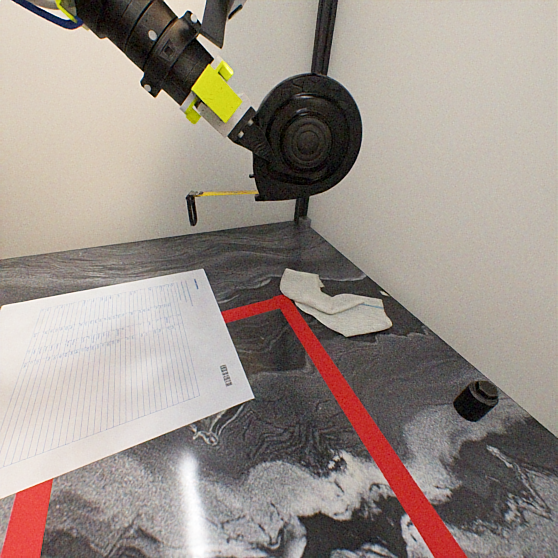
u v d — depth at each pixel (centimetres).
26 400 34.3
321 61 59.6
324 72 61.2
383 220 55.3
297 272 58.1
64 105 48.4
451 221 42.5
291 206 82.1
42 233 58.3
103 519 25.9
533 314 35.2
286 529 26.3
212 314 49.1
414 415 36.6
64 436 31.4
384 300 56.2
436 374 42.2
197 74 24.1
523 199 33.7
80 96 48.6
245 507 27.4
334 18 55.9
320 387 38.9
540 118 30.8
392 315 52.6
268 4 52.4
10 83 44.2
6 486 27.3
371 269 61.5
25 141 49.0
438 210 44.1
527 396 37.7
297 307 52.5
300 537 25.9
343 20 54.3
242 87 58.6
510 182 34.6
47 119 48.5
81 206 58.6
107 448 30.7
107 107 51.1
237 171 68.8
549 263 32.7
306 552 25.1
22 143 48.9
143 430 32.5
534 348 35.8
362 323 48.1
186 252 65.6
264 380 39.2
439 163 42.4
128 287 53.5
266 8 52.6
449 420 36.4
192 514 26.7
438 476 30.9
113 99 50.8
